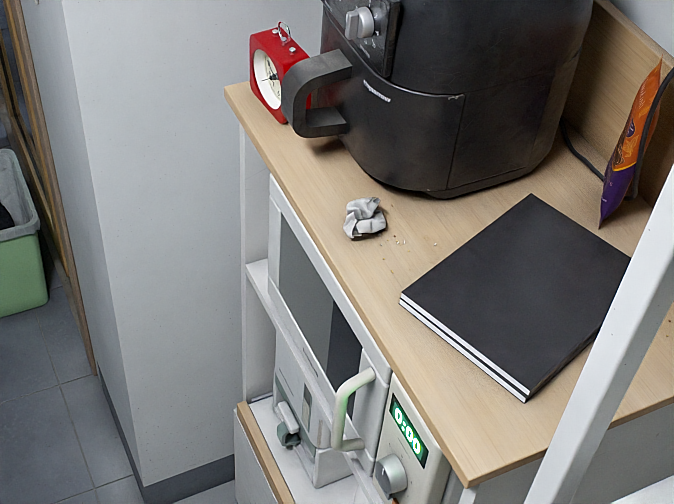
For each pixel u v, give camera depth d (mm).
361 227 1036
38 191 2528
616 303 595
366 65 1005
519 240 1047
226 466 2047
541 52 985
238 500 2005
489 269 1015
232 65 1287
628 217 1111
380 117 1023
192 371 1746
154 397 1751
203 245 1516
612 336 609
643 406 928
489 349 940
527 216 1074
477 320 965
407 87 977
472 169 1077
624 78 1104
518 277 1009
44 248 2536
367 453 1189
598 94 1155
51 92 1478
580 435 679
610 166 1069
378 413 1107
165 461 1924
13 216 2482
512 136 1067
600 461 994
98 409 2205
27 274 2293
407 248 1054
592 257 1037
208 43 1244
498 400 922
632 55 1081
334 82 1041
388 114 1013
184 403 1808
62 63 1261
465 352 953
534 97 1035
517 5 935
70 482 2074
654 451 1049
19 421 2170
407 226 1077
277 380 1641
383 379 1059
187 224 1466
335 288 1122
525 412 914
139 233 1434
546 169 1160
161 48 1217
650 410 939
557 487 733
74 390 2236
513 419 908
